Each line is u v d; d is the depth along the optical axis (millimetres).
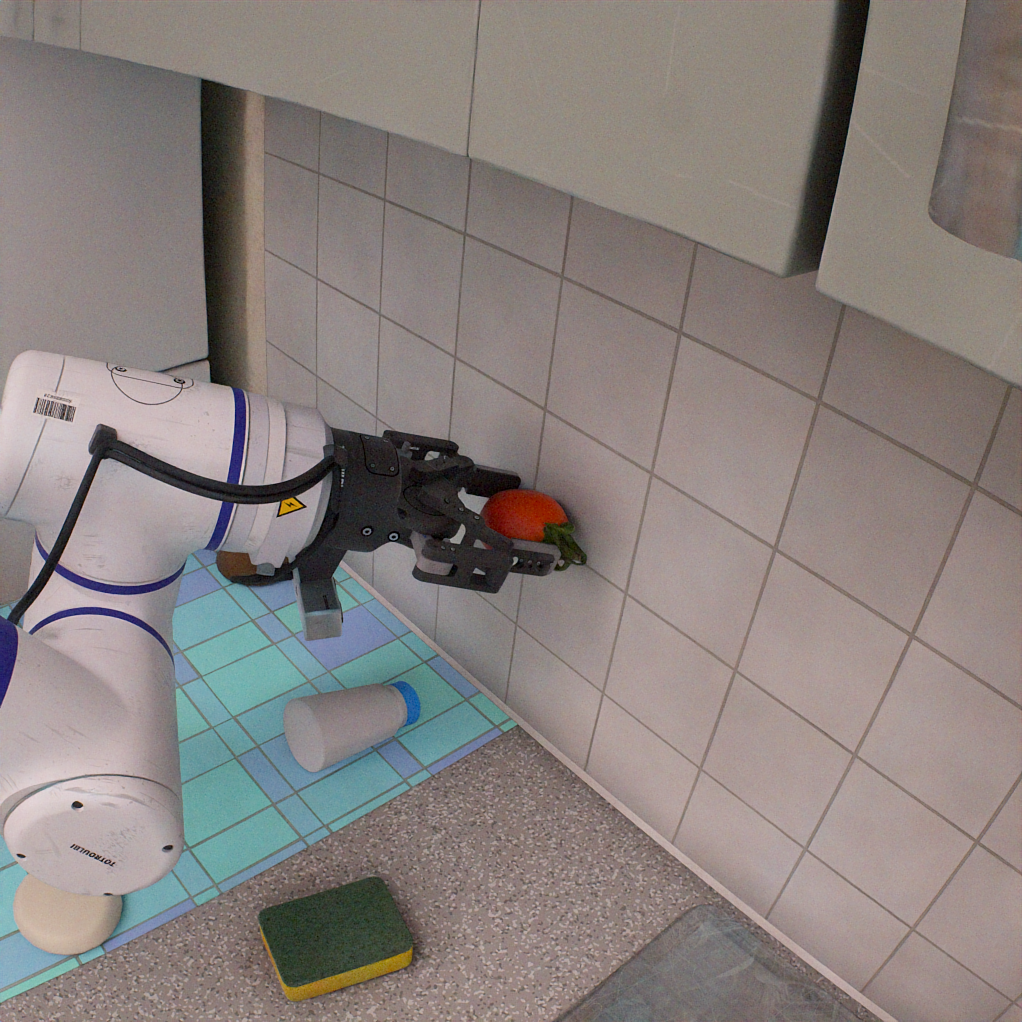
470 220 658
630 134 137
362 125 716
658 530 619
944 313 109
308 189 804
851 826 565
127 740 448
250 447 522
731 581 584
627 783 733
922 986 549
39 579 462
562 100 145
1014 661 442
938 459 447
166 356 936
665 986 608
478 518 601
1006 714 454
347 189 759
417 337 752
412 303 743
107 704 453
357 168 739
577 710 752
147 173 820
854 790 555
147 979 571
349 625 903
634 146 138
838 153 121
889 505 478
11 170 722
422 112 172
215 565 957
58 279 809
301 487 501
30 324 811
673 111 130
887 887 554
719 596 596
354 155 737
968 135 60
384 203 727
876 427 470
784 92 115
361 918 607
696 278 528
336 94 190
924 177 104
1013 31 54
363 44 178
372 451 577
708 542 589
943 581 465
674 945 637
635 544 640
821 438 499
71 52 703
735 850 659
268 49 204
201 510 515
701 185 131
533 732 808
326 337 860
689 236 136
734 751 629
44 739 412
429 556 563
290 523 543
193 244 894
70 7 296
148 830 432
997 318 103
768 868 637
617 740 725
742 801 638
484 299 675
